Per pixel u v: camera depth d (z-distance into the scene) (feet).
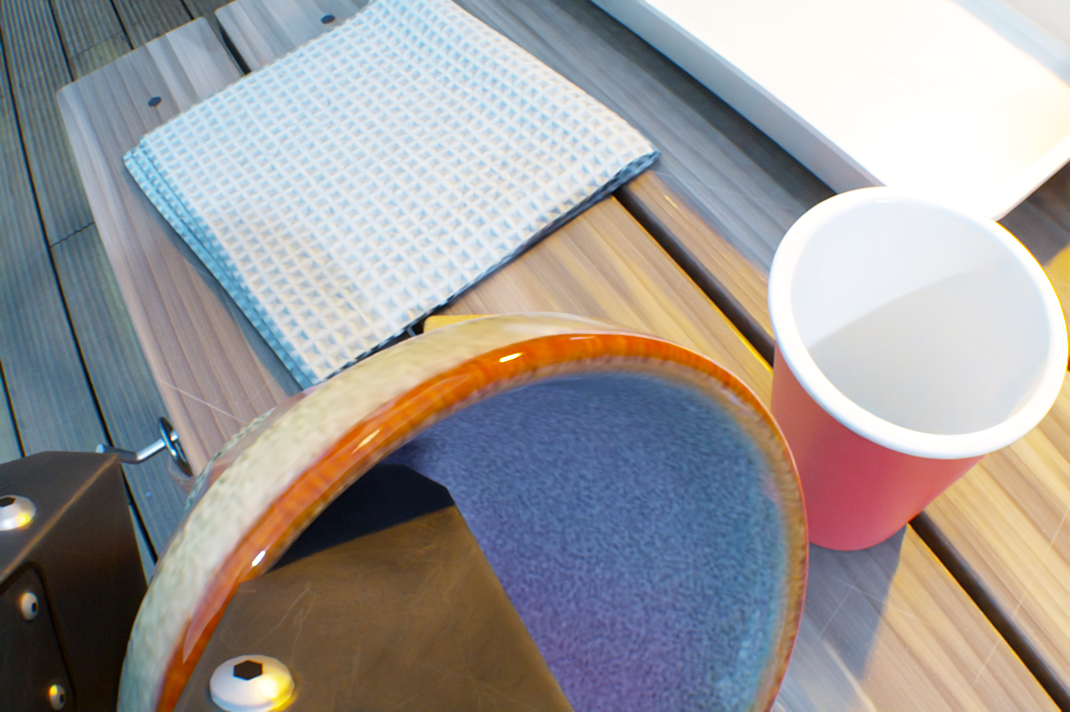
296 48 1.358
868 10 1.393
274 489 0.244
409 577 0.239
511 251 1.120
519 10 1.421
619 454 0.412
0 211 5.101
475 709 0.188
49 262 4.818
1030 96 1.274
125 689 0.246
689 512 0.420
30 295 4.687
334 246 1.133
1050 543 0.886
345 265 1.114
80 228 4.960
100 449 1.150
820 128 1.062
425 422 0.259
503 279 1.116
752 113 1.211
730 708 0.424
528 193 1.151
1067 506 0.908
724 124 1.254
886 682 0.820
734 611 0.425
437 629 0.216
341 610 0.222
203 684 0.189
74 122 1.342
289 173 1.210
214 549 0.240
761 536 0.403
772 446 0.368
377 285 1.095
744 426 0.359
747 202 1.171
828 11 1.390
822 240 0.761
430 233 1.136
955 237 0.763
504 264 1.129
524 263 1.128
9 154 5.406
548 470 0.438
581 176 1.168
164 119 1.324
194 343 1.083
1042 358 0.676
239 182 1.202
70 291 4.685
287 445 0.257
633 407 0.369
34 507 0.263
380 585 0.234
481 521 0.477
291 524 0.238
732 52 1.145
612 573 0.455
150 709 0.230
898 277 0.823
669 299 1.090
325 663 0.201
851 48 1.334
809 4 1.400
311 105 1.287
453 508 0.276
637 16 1.306
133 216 1.210
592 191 1.164
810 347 0.878
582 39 1.371
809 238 0.739
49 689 0.241
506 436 0.421
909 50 1.333
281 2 1.478
